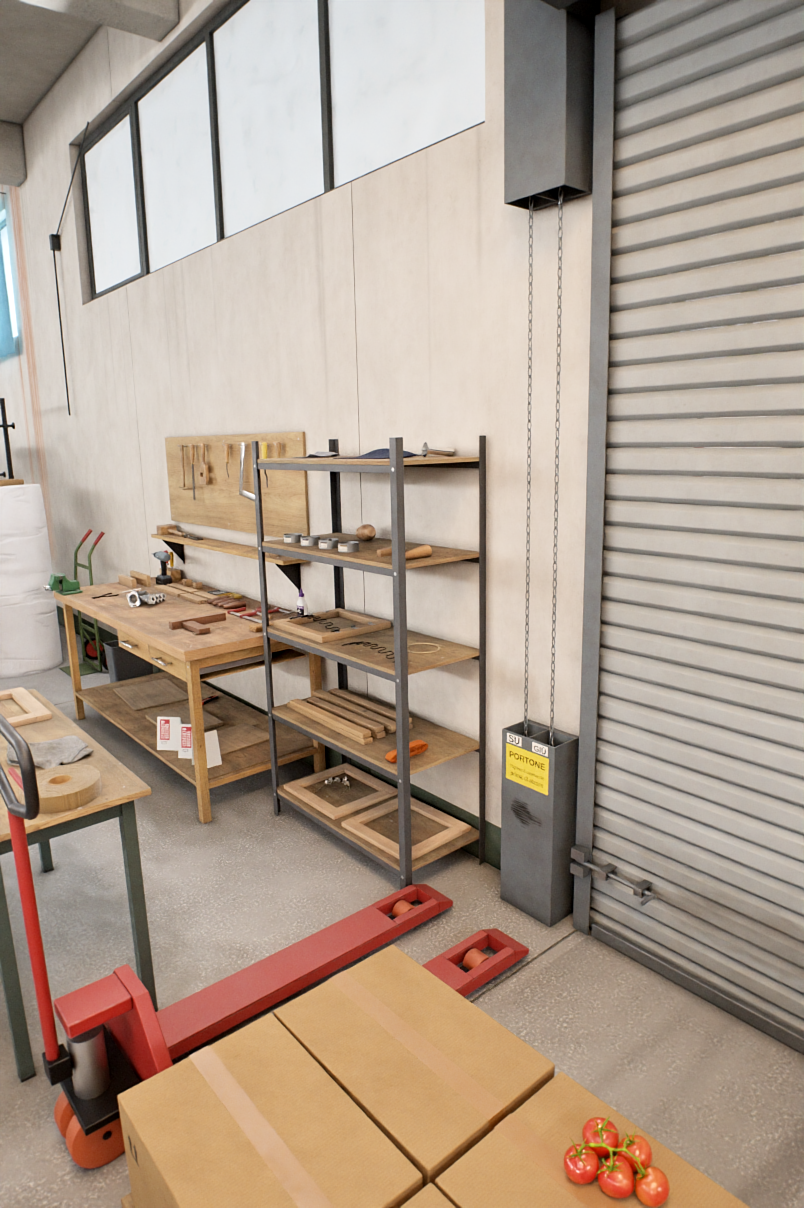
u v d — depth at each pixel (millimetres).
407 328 3132
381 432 3361
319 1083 1608
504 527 2887
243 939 2779
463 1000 1844
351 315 3400
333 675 3954
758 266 1977
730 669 2210
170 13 4139
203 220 4511
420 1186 1396
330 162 3492
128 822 2249
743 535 2133
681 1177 1373
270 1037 1739
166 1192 1399
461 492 3035
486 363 2832
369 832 3215
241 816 3705
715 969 2392
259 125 3919
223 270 4205
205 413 4618
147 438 5351
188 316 4605
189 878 3179
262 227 3844
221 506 4596
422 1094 1575
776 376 1986
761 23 1880
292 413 3884
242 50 3938
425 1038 1727
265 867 3254
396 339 3194
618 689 2526
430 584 3262
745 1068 2142
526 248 2612
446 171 2838
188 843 3461
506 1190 1361
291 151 3740
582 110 2289
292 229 3647
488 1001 2442
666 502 2305
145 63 4568
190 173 4550
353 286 3359
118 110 5140
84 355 6090
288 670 4305
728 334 2066
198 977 2580
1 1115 2035
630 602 2452
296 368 3796
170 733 4021
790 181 1893
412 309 3093
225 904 2994
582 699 2613
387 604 3513
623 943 2638
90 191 5756
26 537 5931
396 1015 1800
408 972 1948
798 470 1980
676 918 2479
